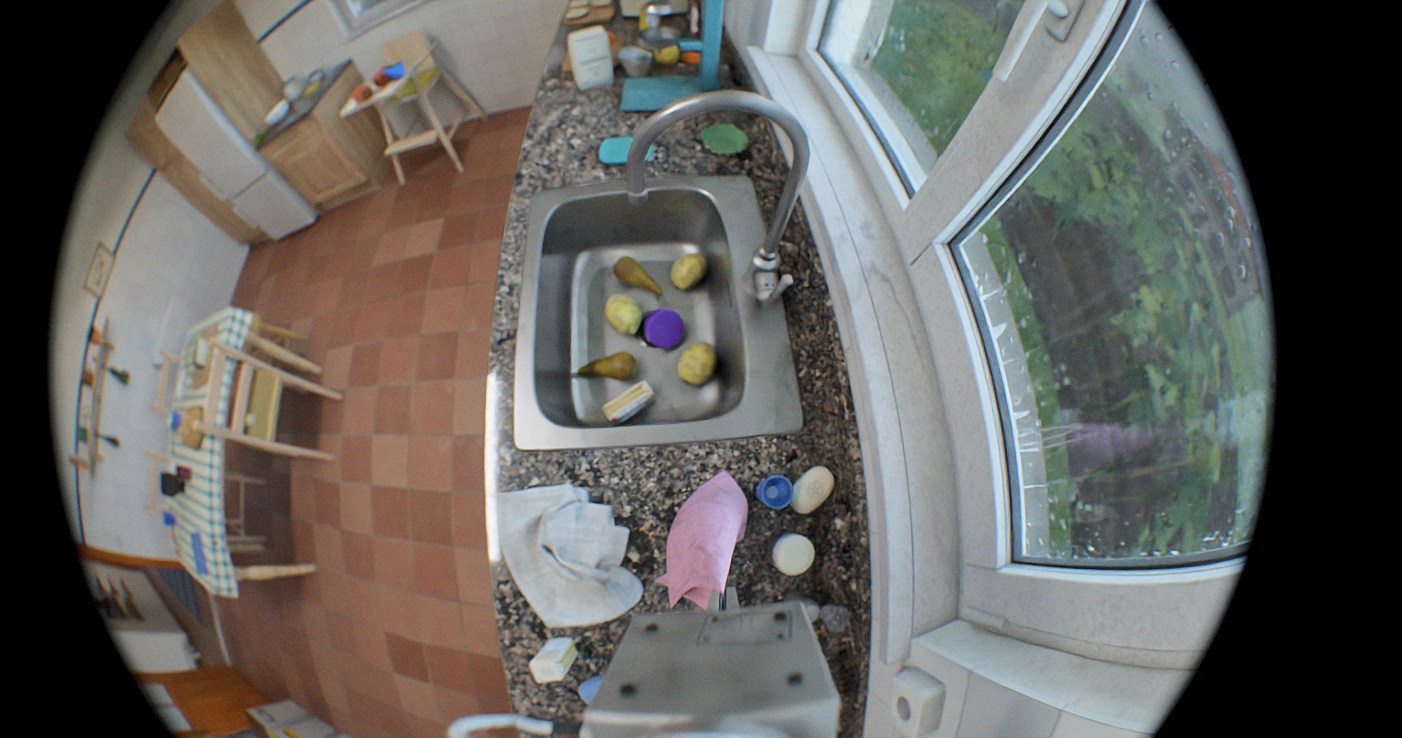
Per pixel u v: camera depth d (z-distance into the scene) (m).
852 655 0.472
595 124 0.843
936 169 0.385
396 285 1.761
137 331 0.733
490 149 2.048
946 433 0.432
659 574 0.546
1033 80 0.160
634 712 0.095
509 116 2.155
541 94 0.904
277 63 0.995
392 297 1.739
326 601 1.234
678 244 0.919
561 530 0.533
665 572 0.547
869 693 0.415
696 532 0.367
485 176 1.969
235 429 0.850
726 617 0.159
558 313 0.812
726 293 0.755
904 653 0.343
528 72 1.916
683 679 0.113
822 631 0.504
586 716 0.094
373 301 1.739
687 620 0.161
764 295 0.602
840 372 0.586
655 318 0.800
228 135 0.884
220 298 1.726
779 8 0.577
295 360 1.405
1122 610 0.089
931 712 0.239
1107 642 0.089
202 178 0.954
